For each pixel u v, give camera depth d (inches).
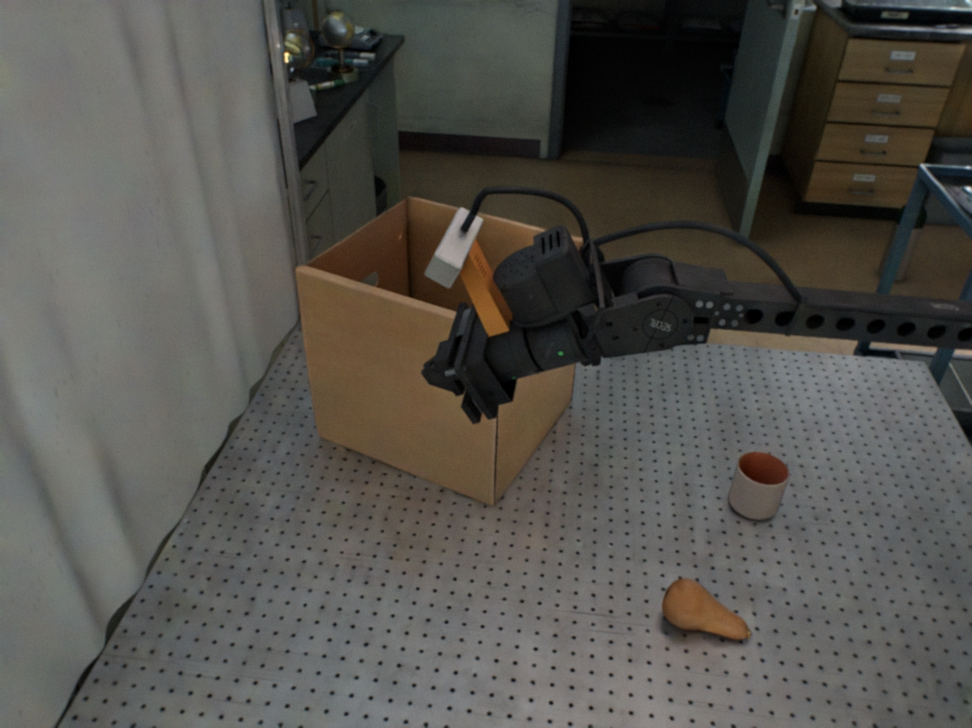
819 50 148.60
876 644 42.76
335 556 46.79
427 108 173.12
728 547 48.05
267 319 61.76
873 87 137.06
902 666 41.71
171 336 46.51
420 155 175.98
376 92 124.03
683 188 164.53
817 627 43.55
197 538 47.67
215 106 48.98
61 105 34.23
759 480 51.65
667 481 52.56
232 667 40.76
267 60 56.73
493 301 28.10
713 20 249.66
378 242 54.52
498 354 28.83
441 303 59.37
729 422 57.67
